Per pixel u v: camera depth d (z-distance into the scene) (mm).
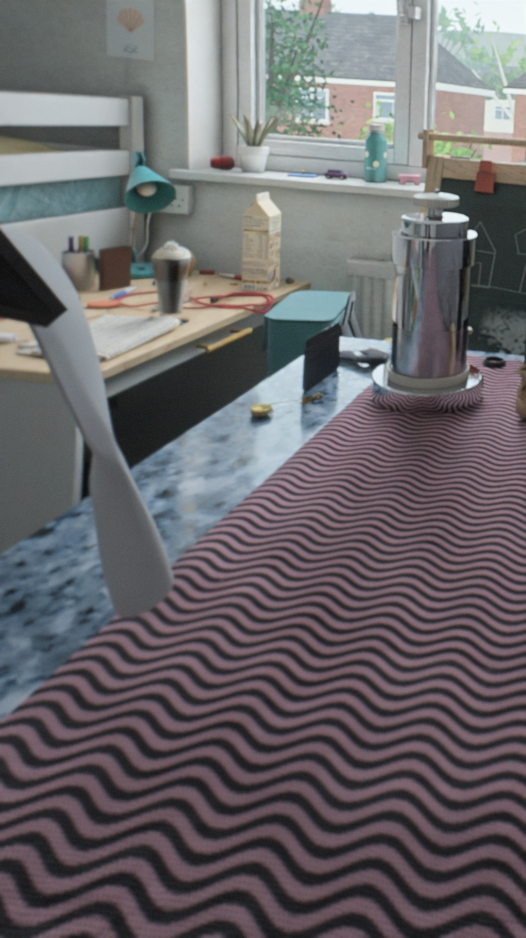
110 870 442
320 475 836
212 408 2373
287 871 439
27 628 613
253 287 2148
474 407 1036
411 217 1023
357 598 642
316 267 2366
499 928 417
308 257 2367
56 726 527
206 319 1863
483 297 1687
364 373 1147
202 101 2454
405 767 496
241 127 2452
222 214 2410
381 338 2242
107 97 2396
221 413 988
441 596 648
